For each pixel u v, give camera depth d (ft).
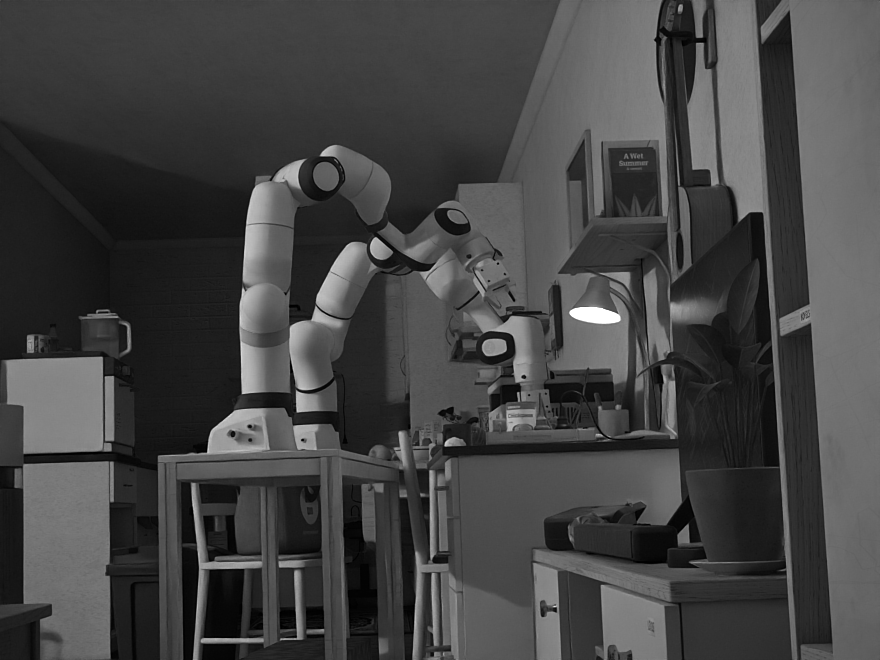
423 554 13.060
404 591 31.281
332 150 11.708
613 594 6.926
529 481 11.613
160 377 31.710
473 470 11.609
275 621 13.824
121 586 17.052
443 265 13.147
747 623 5.685
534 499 11.597
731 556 5.916
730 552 5.916
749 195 9.827
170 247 32.032
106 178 26.102
